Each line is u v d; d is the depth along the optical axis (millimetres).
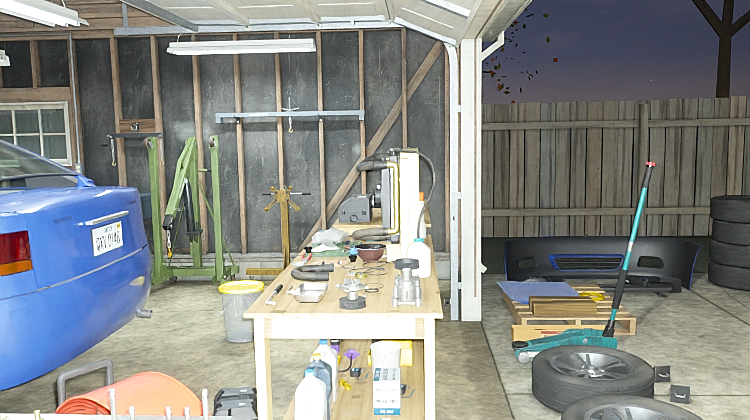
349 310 2440
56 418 1416
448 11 3535
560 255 6238
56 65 6404
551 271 6291
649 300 5447
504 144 8531
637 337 4503
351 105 6264
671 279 5661
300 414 2631
